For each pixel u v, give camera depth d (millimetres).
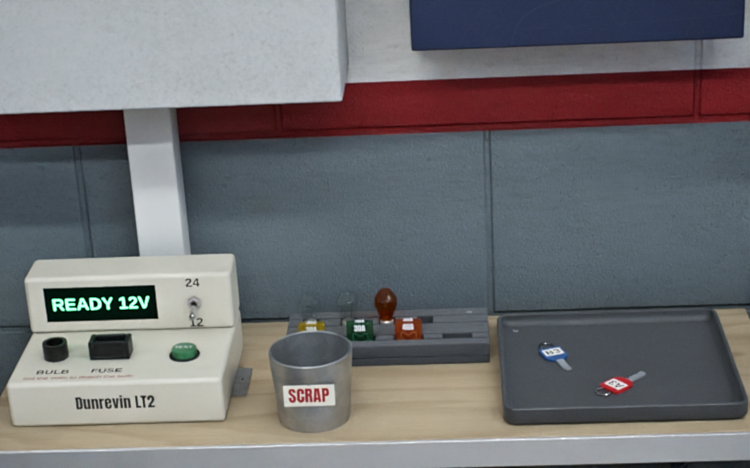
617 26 1631
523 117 1775
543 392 1674
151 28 1619
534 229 1825
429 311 1828
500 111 1773
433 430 1630
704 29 1628
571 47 1743
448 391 1704
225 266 1744
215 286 1735
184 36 1621
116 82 1643
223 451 1623
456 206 1818
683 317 1810
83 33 1624
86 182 1824
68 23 1621
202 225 1839
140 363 1689
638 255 1832
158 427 1665
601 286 1848
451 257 1842
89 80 1643
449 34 1641
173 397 1658
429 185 1810
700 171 1791
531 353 1756
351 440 1620
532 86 1761
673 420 1619
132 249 1854
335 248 1843
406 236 1834
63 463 1636
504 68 1755
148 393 1657
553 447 1607
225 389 1673
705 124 1770
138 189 1782
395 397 1698
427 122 1782
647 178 1796
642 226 1818
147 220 1796
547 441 1605
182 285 1736
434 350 1754
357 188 1814
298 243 1843
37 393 1662
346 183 1813
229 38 1620
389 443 1613
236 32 1618
